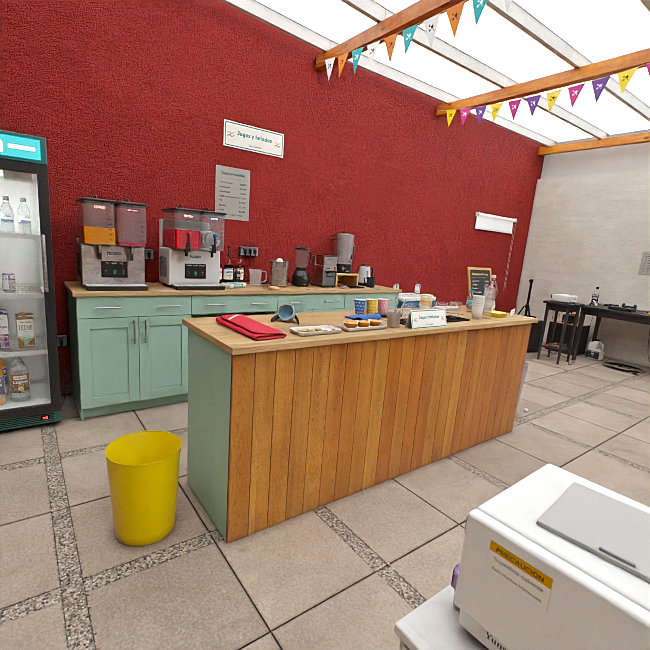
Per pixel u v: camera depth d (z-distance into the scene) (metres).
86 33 2.841
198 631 1.385
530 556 0.542
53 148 2.863
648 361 5.565
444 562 1.778
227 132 3.545
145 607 1.459
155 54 3.111
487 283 3.183
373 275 4.910
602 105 4.839
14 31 2.624
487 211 5.990
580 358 5.788
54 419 2.708
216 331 1.822
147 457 1.928
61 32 2.762
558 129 5.838
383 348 2.121
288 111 3.841
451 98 4.848
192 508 2.004
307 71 3.871
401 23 3.034
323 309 3.836
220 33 3.352
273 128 3.788
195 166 3.449
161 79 3.169
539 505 0.641
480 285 3.149
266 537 1.847
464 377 2.625
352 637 1.404
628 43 3.455
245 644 1.354
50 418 2.692
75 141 2.929
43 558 1.638
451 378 2.542
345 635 1.410
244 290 3.325
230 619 1.438
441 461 2.637
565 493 0.666
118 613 1.429
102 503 1.991
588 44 3.519
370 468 2.257
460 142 5.339
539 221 6.615
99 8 2.855
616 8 2.998
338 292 3.875
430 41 2.838
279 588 1.581
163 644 1.333
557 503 0.637
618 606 0.466
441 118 5.045
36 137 2.334
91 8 2.829
